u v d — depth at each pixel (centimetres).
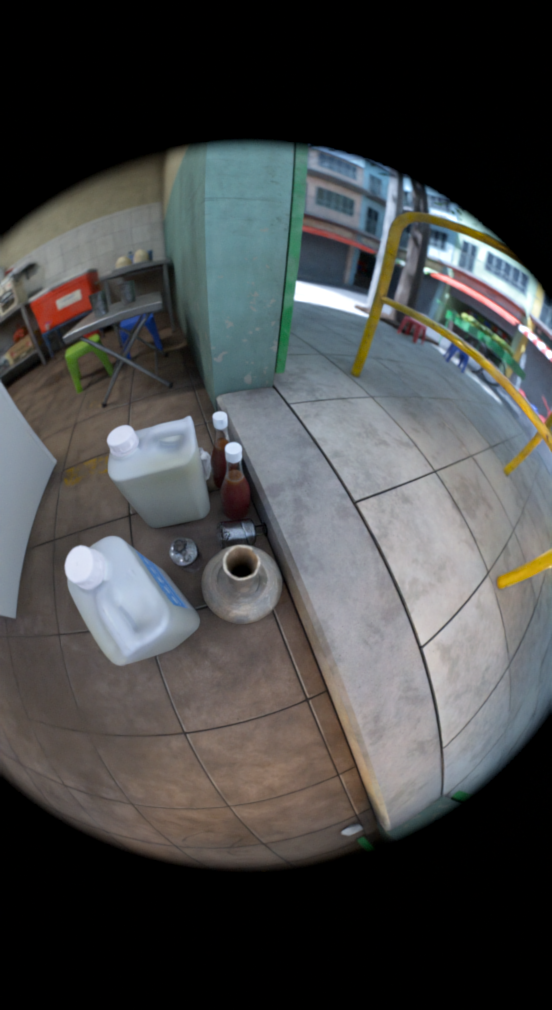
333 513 49.8
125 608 26.1
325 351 97.2
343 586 41.6
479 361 29.4
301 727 33.7
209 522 58.9
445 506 52.1
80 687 34.0
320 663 39.6
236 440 61.3
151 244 103.8
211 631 45.7
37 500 58.3
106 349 62.1
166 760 26.8
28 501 53.5
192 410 81.8
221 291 41.1
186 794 20.3
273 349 62.3
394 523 49.1
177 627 28.9
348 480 54.9
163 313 180.1
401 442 64.1
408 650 33.7
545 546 42.3
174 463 38.1
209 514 60.1
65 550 52.5
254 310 48.6
